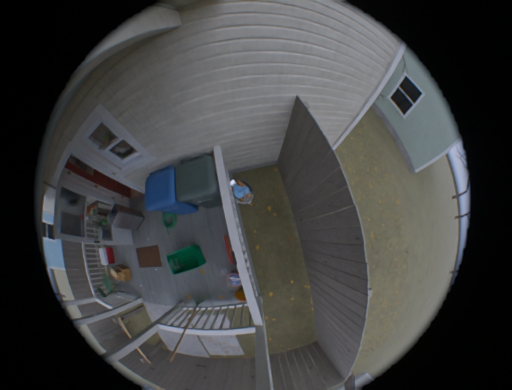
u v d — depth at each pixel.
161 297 1.843
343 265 0.943
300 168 1.511
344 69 0.644
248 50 0.545
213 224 2.225
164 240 2.149
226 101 0.991
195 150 1.531
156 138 1.100
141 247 2.093
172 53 0.395
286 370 0.892
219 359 1.375
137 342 0.451
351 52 0.419
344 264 0.927
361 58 0.436
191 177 1.408
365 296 0.597
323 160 1.014
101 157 0.856
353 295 0.753
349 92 0.938
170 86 0.653
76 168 0.782
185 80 0.659
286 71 0.754
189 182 1.394
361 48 0.318
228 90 0.880
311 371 0.681
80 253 1.252
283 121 1.397
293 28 0.341
